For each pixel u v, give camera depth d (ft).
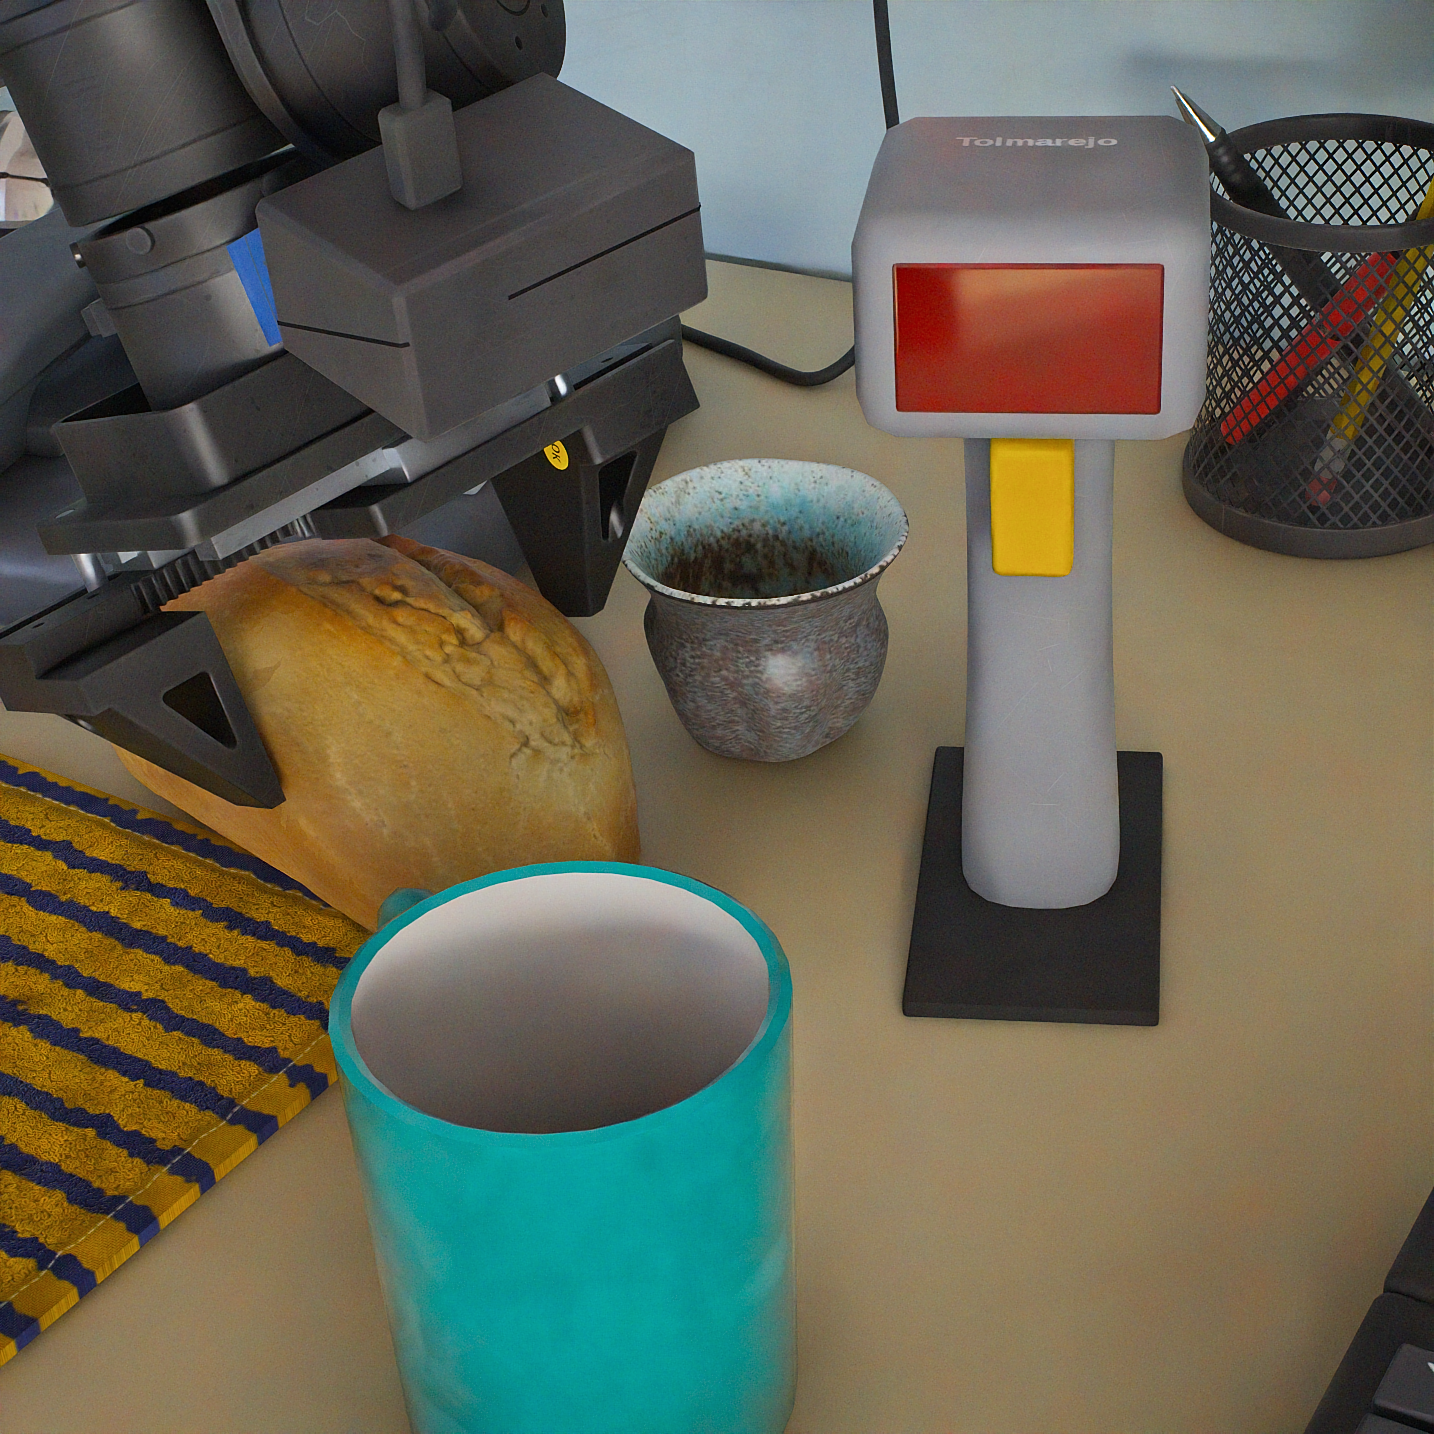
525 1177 1.555
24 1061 2.112
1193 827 2.296
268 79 1.876
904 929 2.205
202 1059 2.102
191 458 1.925
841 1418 1.789
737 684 2.319
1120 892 2.207
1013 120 1.898
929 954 2.156
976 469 1.980
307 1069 2.085
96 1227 1.957
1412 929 2.169
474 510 2.602
